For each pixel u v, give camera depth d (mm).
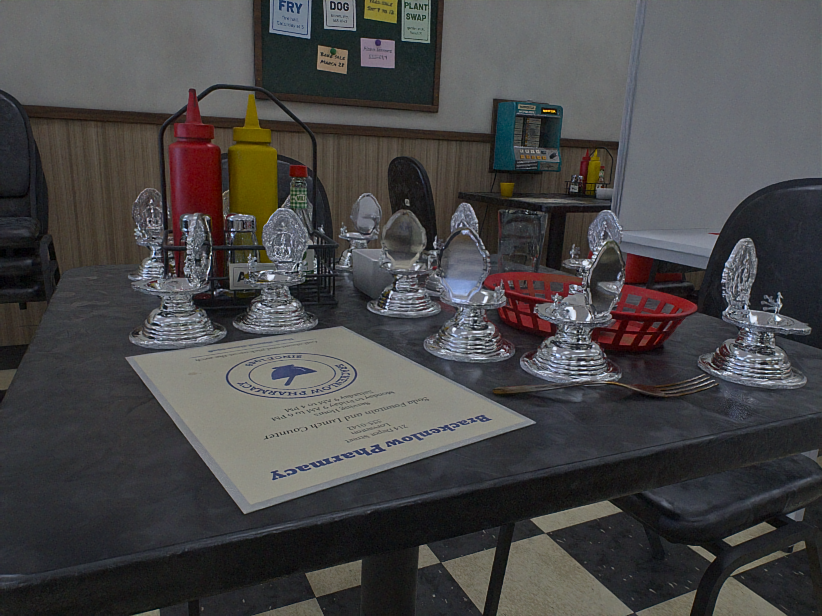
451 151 3139
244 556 301
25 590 263
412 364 545
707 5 1907
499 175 3298
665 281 2507
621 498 924
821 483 972
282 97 2702
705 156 2068
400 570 782
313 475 352
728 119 2075
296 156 2807
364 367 532
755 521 893
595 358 529
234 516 313
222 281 778
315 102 2769
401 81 2929
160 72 2491
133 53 2434
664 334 610
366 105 2874
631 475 404
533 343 628
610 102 3500
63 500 320
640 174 1954
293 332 627
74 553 280
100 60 2392
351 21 2759
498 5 3056
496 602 1247
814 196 1097
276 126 2724
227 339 598
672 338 668
